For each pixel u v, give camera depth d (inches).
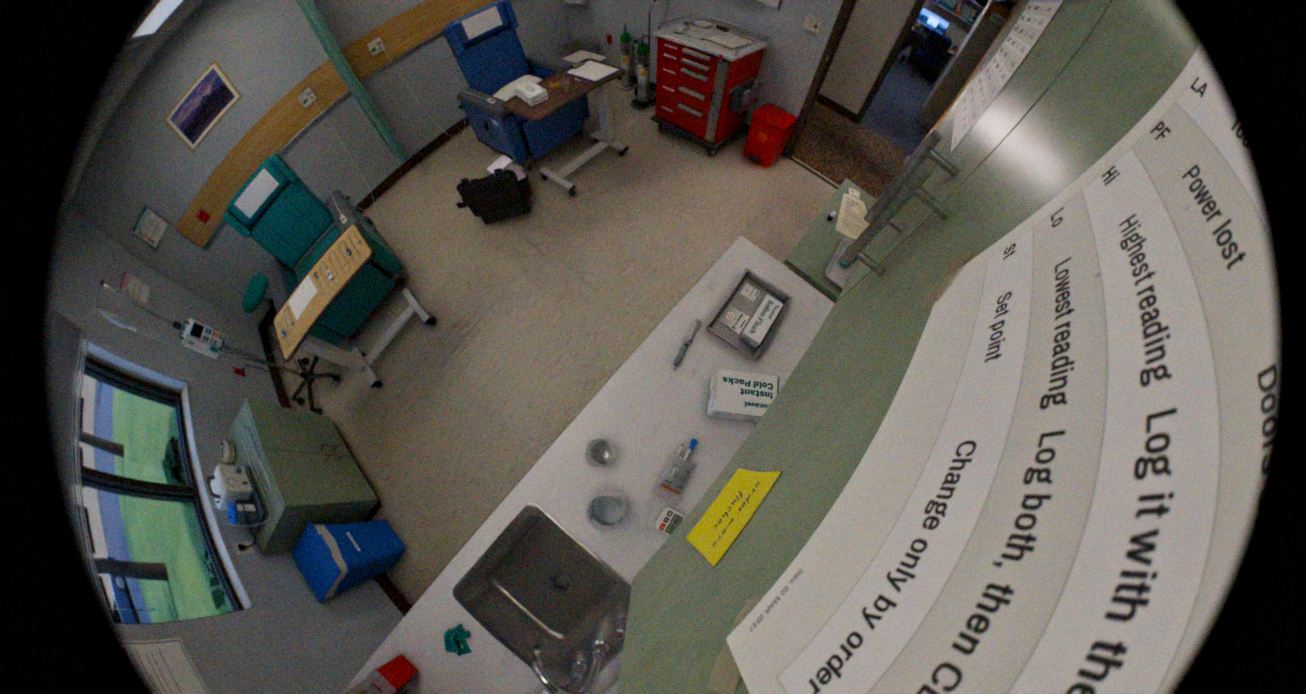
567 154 95.95
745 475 9.95
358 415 66.51
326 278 46.50
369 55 53.90
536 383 71.91
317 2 28.87
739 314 39.42
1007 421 2.42
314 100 49.19
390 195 90.80
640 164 94.81
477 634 26.13
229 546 21.92
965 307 4.46
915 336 5.88
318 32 32.20
